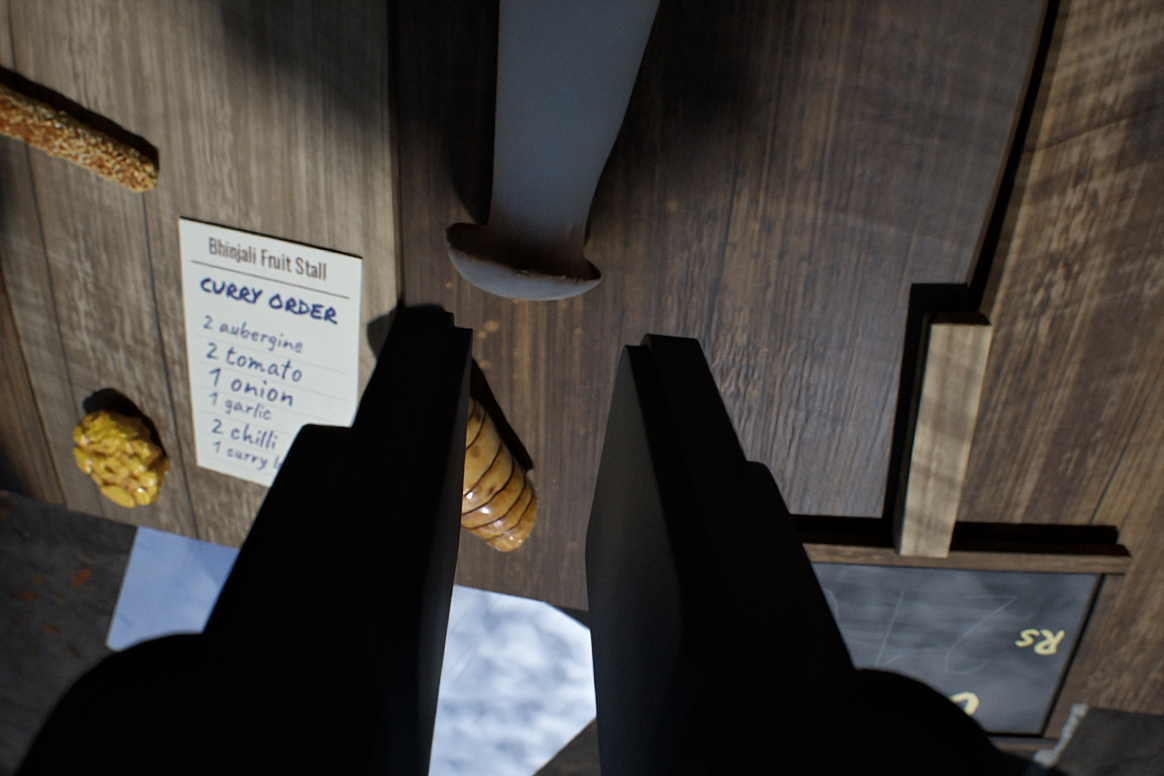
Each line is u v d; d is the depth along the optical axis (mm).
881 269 218
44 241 273
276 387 279
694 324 237
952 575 250
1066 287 209
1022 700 270
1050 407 225
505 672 596
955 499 232
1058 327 214
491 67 214
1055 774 1345
